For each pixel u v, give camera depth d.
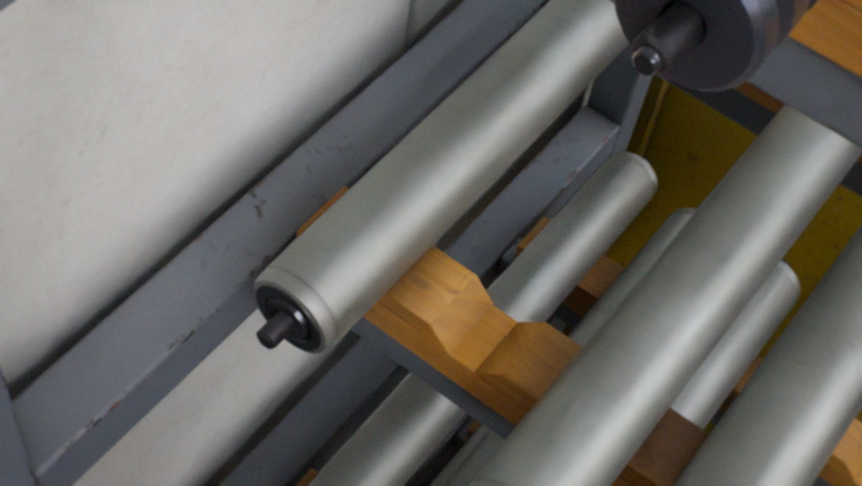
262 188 0.756
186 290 0.712
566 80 0.742
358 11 0.780
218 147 0.730
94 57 0.588
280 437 1.023
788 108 0.746
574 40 0.749
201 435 0.955
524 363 0.666
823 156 0.719
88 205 0.653
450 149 0.692
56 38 0.559
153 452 0.899
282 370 1.019
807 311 0.669
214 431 0.972
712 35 0.335
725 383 1.017
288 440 1.022
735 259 0.672
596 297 1.084
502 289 1.036
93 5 0.567
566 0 0.767
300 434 1.026
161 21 0.616
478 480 0.598
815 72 0.416
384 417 0.963
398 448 0.949
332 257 0.645
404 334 0.696
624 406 0.617
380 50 0.836
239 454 1.046
